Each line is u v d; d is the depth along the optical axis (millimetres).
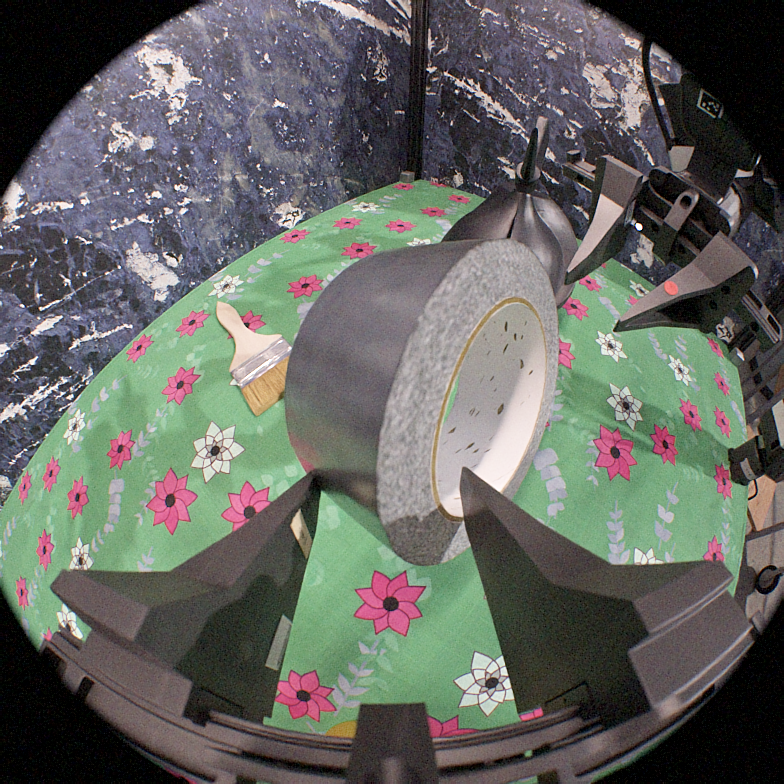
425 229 505
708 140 51
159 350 349
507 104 396
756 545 762
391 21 274
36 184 106
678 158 92
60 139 98
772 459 163
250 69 226
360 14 232
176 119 212
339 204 573
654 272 451
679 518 224
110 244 253
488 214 293
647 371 337
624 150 322
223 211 380
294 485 87
